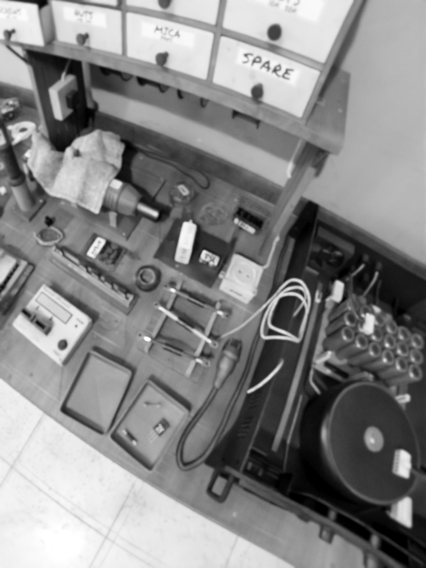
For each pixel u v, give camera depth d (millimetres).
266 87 373
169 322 644
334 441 431
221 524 474
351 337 529
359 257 616
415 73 430
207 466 521
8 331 641
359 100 510
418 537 442
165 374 602
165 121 827
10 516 1083
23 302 673
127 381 572
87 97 902
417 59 418
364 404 456
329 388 536
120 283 696
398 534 406
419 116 467
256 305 670
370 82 476
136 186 816
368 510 455
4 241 750
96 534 1064
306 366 595
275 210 744
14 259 670
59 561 1012
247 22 322
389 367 517
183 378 598
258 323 651
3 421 1263
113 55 459
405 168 544
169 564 1010
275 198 788
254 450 522
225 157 812
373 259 595
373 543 390
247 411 512
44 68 680
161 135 850
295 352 609
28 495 1126
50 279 700
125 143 918
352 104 523
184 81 433
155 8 364
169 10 358
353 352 540
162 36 392
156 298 679
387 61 439
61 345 581
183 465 514
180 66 417
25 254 732
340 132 383
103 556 1025
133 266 716
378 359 520
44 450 1214
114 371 602
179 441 535
